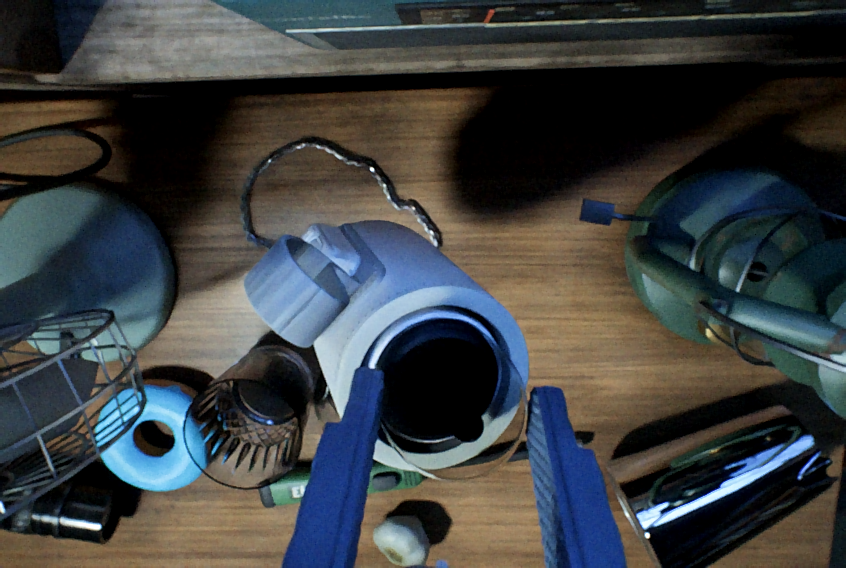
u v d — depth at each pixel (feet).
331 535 0.612
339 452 0.719
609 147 1.707
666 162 1.711
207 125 1.735
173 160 1.760
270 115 1.723
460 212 1.762
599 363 1.846
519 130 1.706
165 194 1.783
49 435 1.126
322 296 0.664
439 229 1.775
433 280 0.956
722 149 1.697
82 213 1.731
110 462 1.867
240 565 2.046
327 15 0.690
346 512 0.643
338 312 0.698
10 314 1.452
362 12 0.677
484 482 1.946
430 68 1.092
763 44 1.054
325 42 0.923
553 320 1.822
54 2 1.082
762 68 1.516
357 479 0.687
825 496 1.913
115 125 1.745
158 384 1.839
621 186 1.729
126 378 1.479
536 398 0.860
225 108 1.723
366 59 1.084
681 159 1.707
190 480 1.873
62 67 1.106
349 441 0.736
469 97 1.692
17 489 1.224
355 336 0.922
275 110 1.719
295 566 0.577
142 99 1.729
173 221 1.799
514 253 1.782
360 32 0.803
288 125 1.727
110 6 1.080
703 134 1.691
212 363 1.892
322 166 1.748
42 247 1.728
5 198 1.145
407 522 1.901
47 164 1.776
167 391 1.819
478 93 1.689
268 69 1.097
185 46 1.090
